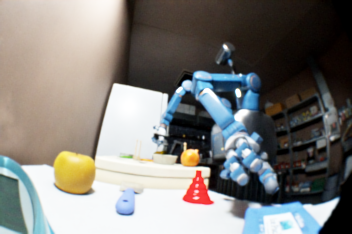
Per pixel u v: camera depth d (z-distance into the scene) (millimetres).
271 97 2667
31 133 284
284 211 62
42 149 346
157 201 241
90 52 655
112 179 347
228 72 2490
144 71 2877
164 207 207
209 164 3704
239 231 90
